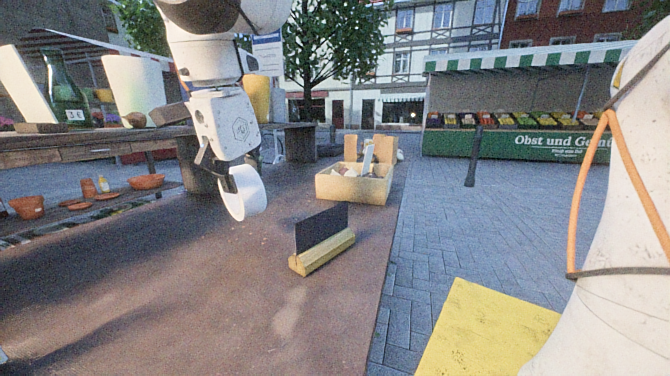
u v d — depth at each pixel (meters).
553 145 5.412
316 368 0.254
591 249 0.202
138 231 0.566
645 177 0.172
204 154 0.358
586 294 0.197
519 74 7.142
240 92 0.366
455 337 0.325
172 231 0.566
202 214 0.667
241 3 0.223
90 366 0.255
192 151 0.791
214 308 0.335
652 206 0.145
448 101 7.976
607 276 0.179
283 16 0.301
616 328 0.173
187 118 0.399
